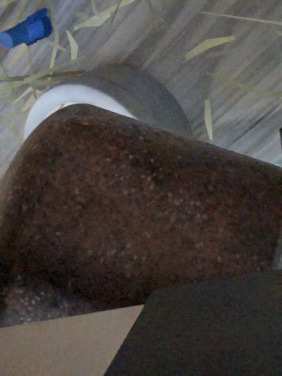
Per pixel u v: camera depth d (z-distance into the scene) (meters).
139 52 0.430
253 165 0.107
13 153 0.523
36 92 0.485
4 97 0.502
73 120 0.103
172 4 0.406
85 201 0.096
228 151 0.109
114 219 0.096
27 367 0.055
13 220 0.096
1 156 0.531
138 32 0.425
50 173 0.097
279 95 0.393
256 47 0.390
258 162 0.109
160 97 0.422
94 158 0.099
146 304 0.053
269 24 0.381
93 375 0.053
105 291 0.095
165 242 0.096
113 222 0.096
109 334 0.057
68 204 0.096
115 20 0.430
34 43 0.463
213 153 0.106
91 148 0.100
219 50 0.402
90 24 0.438
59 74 0.468
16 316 0.098
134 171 0.099
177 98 0.430
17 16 0.467
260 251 0.096
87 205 0.096
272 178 0.105
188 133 0.429
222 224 0.097
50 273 0.096
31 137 0.104
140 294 0.095
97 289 0.096
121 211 0.096
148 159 0.101
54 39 0.460
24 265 0.096
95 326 0.058
